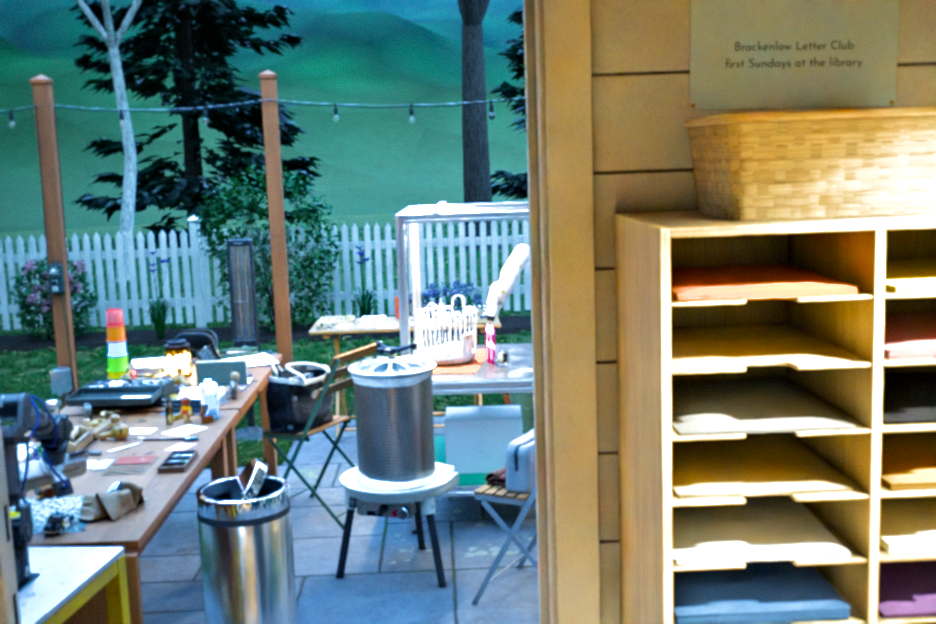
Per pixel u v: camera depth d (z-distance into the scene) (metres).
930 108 1.301
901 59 1.576
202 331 5.563
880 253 1.282
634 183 1.592
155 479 3.431
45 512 3.134
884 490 1.343
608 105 1.574
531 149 1.630
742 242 1.603
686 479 1.400
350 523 4.496
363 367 4.390
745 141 1.310
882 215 1.339
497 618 4.075
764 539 1.401
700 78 1.571
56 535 2.939
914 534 1.383
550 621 1.723
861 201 1.332
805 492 1.342
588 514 1.649
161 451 3.764
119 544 2.882
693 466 1.456
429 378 4.416
